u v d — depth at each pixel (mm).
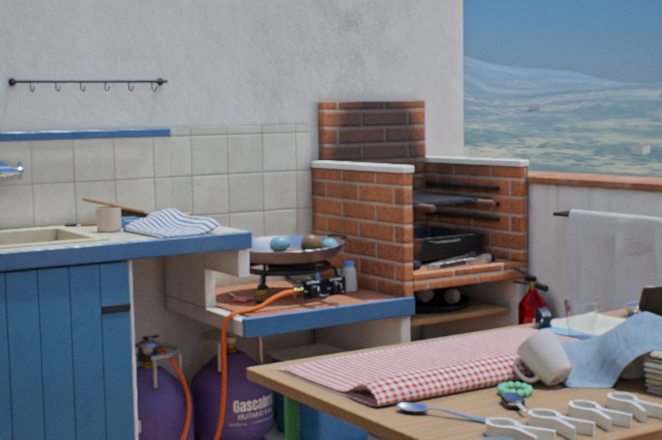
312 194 4315
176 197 4013
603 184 3735
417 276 3840
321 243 4046
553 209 3976
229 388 3788
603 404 1959
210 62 4058
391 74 4490
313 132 4314
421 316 3996
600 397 2007
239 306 3710
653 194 3568
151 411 3570
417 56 4553
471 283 3972
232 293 3982
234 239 3440
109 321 3251
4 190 3680
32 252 3103
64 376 3190
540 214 4038
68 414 3205
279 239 3949
